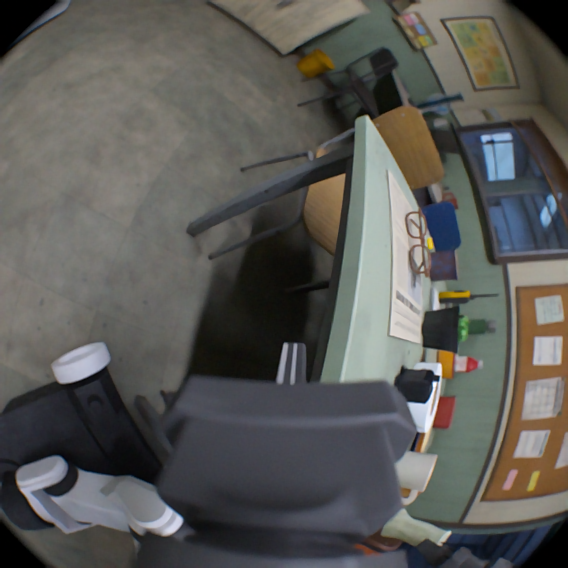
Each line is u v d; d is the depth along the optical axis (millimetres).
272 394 97
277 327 1202
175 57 739
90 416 407
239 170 1069
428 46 998
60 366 392
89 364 447
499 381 848
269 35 1128
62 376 392
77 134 504
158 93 724
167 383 781
